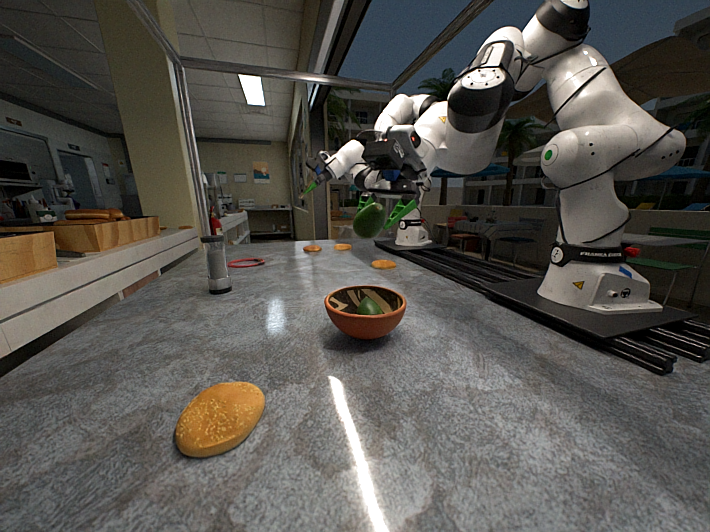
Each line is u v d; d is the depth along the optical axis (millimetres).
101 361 446
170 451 284
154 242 1504
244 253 1353
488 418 322
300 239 5054
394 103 1015
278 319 597
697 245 2397
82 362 444
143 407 345
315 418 325
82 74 3229
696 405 338
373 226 439
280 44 2655
